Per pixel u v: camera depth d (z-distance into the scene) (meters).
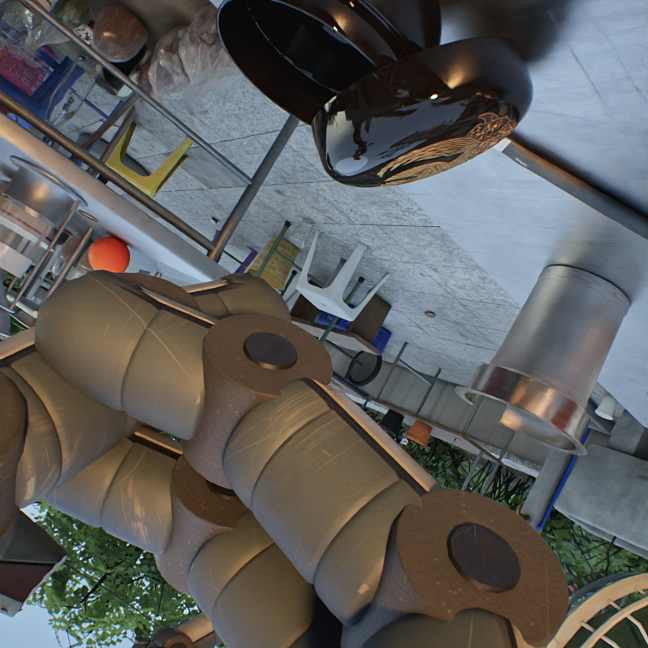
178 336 0.082
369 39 0.221
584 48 0.237
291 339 0.087
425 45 0.235
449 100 0.220
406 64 0.220
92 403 0.087
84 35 1.768
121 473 0.094
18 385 0.081
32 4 1.009
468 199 0.389
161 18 1.518
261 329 0.087
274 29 0.282
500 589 0.063
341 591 0.068
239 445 0.077
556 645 0.365
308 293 3.283
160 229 1.121
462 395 0.422
